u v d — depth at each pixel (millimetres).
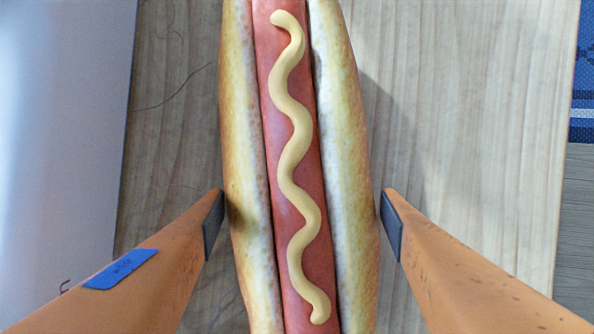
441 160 188
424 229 125
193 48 191
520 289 94
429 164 188
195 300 191
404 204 144
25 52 119
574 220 911
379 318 189
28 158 121
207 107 191
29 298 125
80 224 149
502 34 187
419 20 188
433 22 188
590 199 910
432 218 188
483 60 187
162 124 192
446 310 91
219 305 191
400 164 188
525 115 187
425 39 188
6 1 117
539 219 186
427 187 188
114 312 87
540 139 187
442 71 188
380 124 189
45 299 132
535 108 187
